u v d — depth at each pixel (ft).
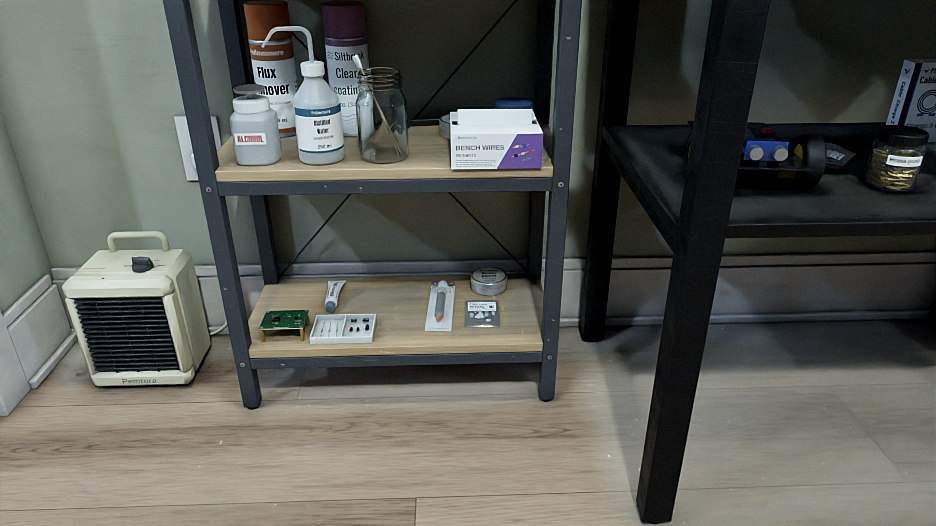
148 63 3.643
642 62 3.749
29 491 3.191
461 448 3.445
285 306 3.918
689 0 3.608
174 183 3.960
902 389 3.868
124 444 3.471
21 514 3.070
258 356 3.550
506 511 3.086
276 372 4.009
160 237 3.809
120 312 3.617
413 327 3.722
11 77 3.647
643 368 4.044
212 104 3.758
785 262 4.343
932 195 2.731
